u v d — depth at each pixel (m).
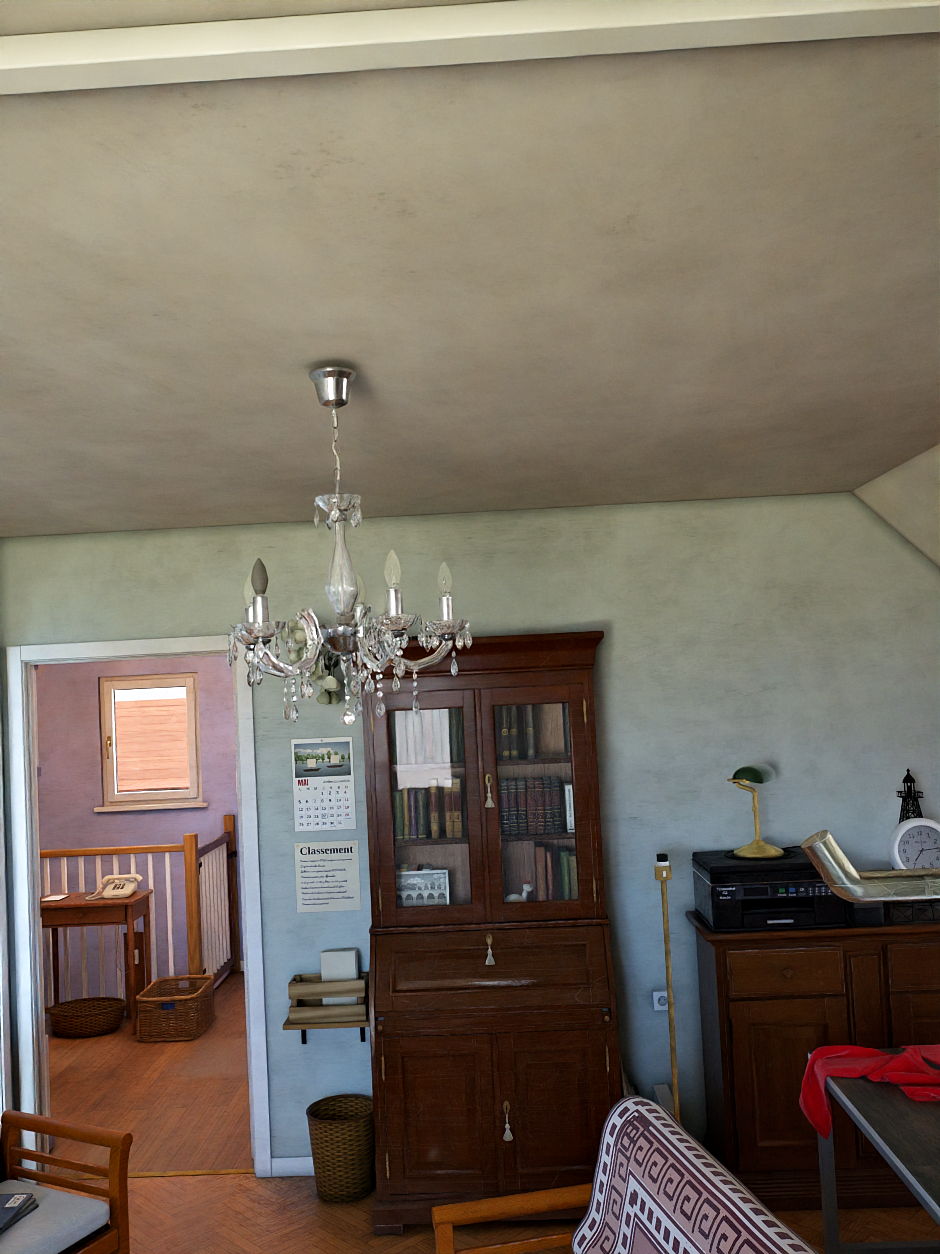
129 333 2.042
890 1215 3.696
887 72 1.274
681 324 2.147
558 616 4.296
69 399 2.460
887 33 1.135
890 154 1.478
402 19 1.107
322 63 1.139
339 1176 3.972
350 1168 3.977
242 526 4.356
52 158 1.378
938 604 4.248
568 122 1.352
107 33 1.117
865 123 1.390
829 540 4.274
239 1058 5.641
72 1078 5.462
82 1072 5.544
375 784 3.971
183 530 4.363
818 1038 3.805
